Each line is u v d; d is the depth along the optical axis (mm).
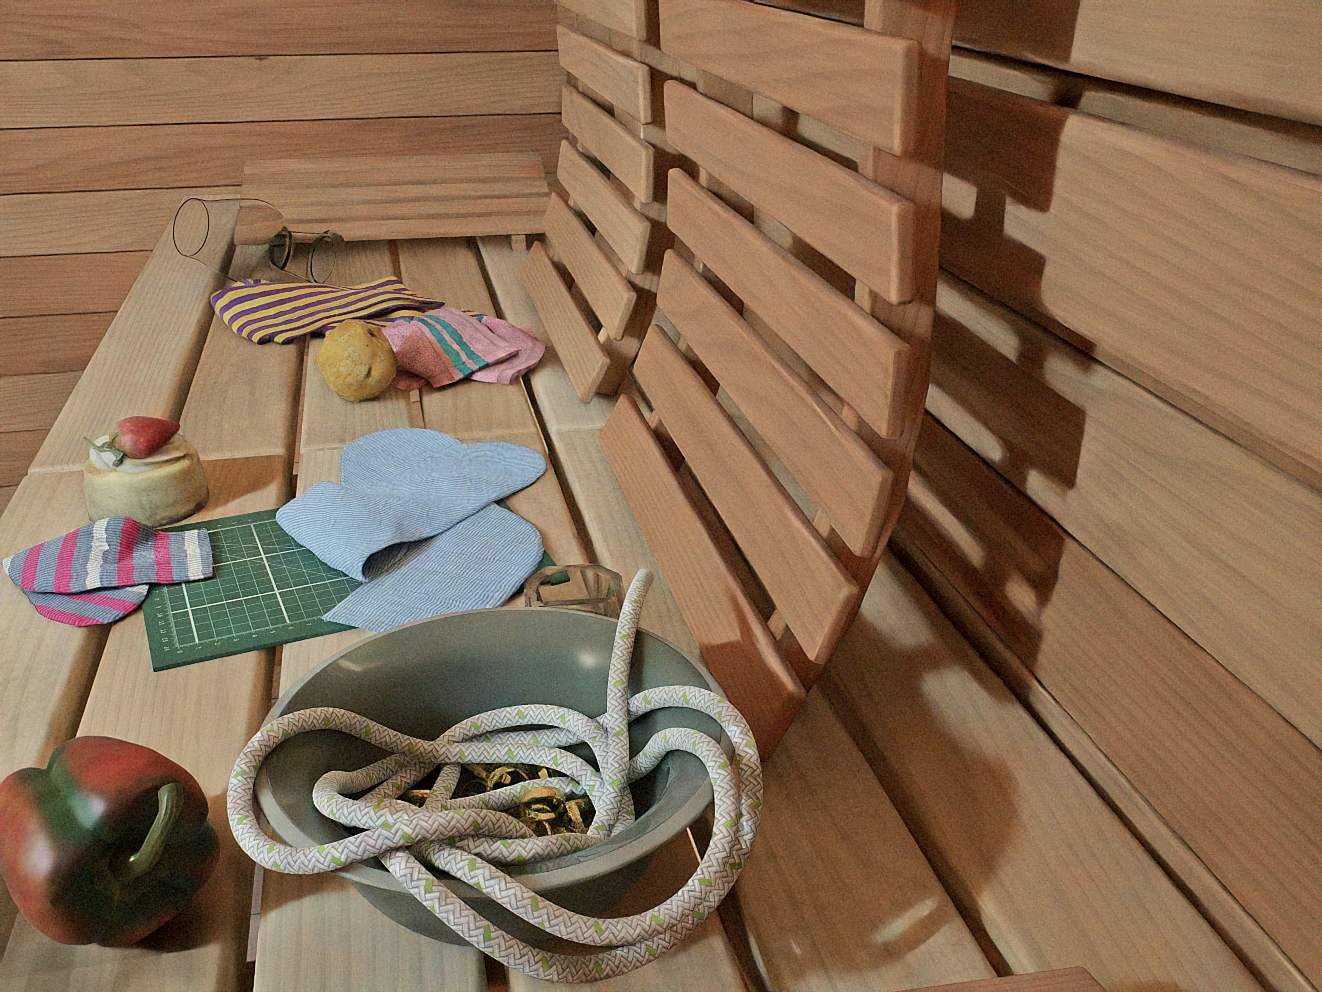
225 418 1009
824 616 556
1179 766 533
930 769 599
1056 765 602
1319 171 423
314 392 1064
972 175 585
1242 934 502
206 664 679
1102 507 574
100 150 1754
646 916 419
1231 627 491
